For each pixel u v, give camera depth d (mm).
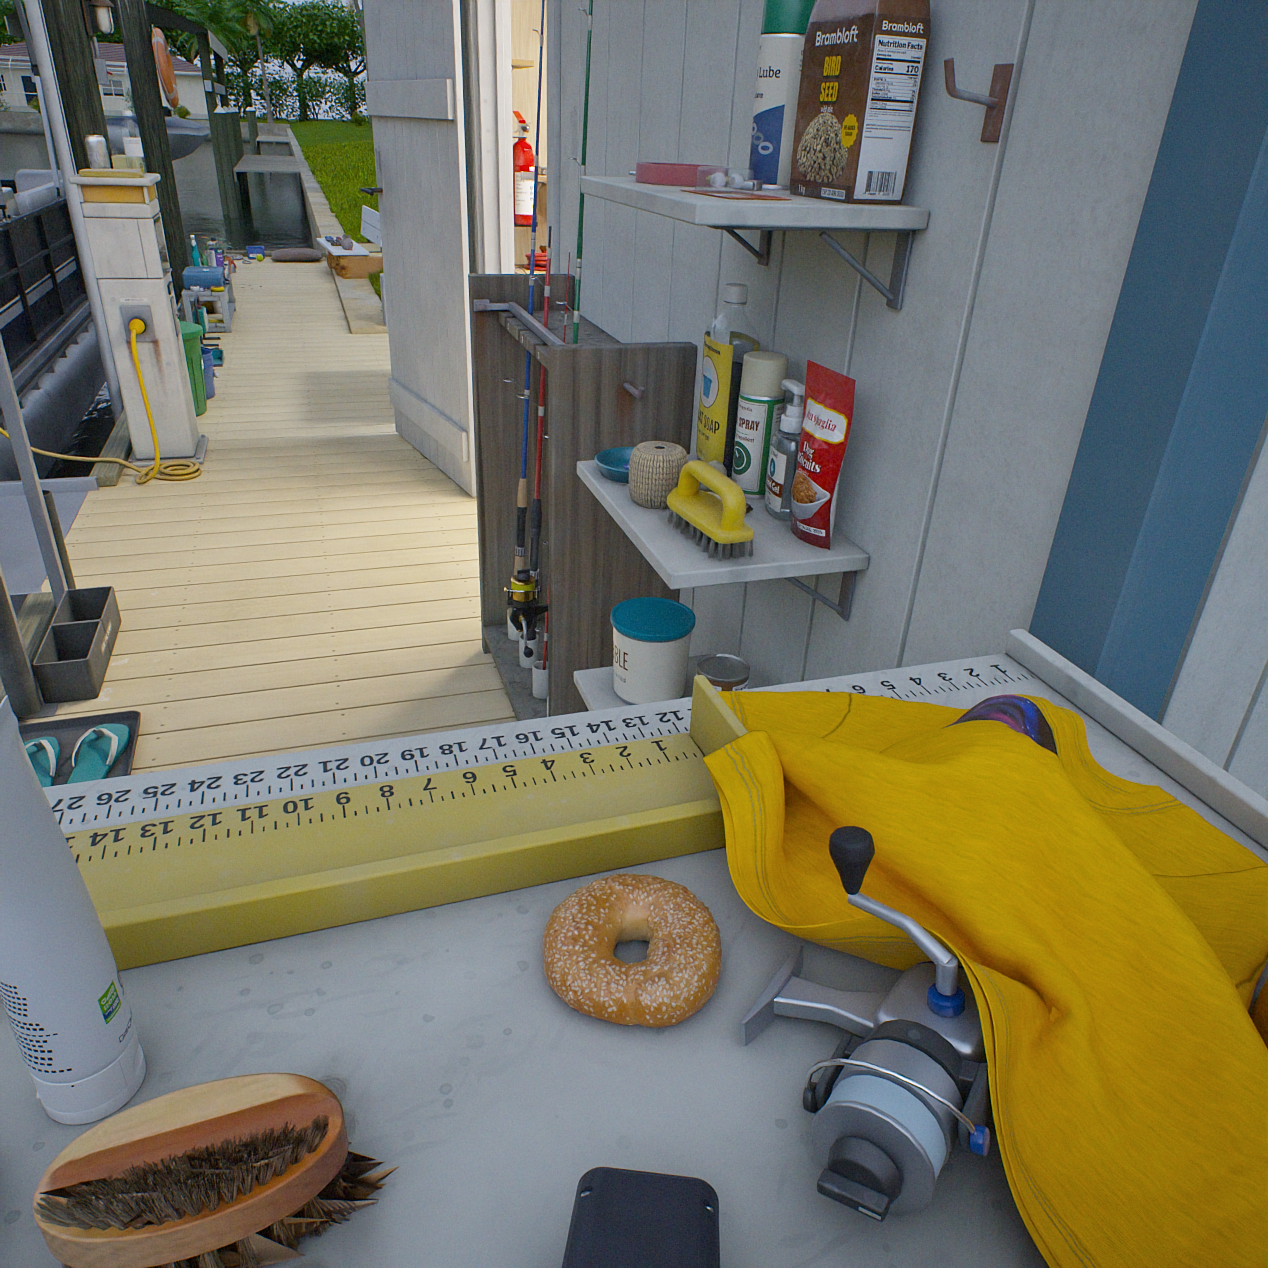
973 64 856
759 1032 436
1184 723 871
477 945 480
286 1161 323
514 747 633
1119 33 705
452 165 3086
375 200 13029
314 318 6543
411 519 3376
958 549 956
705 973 444
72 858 360
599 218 1951
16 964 338
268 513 3367
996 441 884
